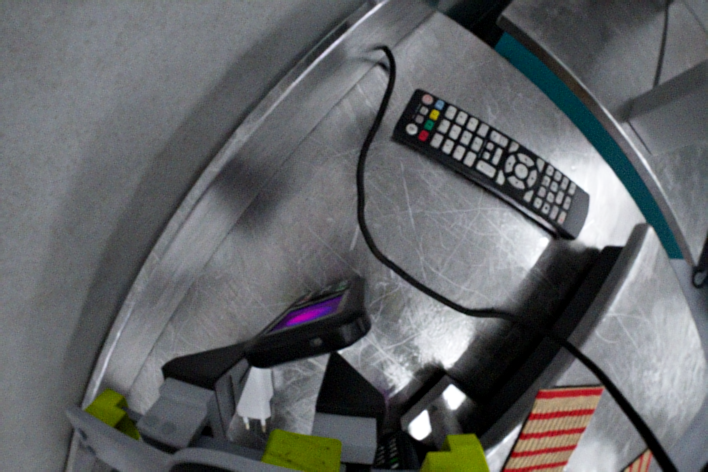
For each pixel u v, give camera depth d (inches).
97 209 7.15
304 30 9.76
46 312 6.68
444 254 9.69
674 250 13.51
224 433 4.11
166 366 3.93
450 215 9.68
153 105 6.73
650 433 2.50
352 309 5.16
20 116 3.05
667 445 6.07
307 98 7.85
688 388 6.07
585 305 8.15
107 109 5.36
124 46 4.53
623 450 6.33
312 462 2.72
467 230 9.65
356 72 9.06
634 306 6.43
